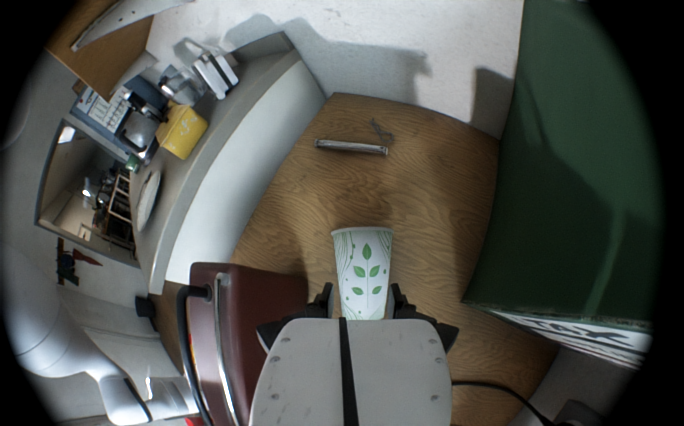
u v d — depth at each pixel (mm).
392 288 186
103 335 614
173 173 316
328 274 322
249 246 391
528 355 142
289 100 395
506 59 103
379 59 278
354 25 210
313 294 321
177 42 273
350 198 345
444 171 301
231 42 317
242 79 334
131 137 352
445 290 255
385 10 149
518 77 98
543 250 67
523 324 110
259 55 346
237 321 173
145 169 485
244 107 315
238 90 315
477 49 130
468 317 229
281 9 192
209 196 345
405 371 74
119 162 3974
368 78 347
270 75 317
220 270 188
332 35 254
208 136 292
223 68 270
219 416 137
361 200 338
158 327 1615
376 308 239
